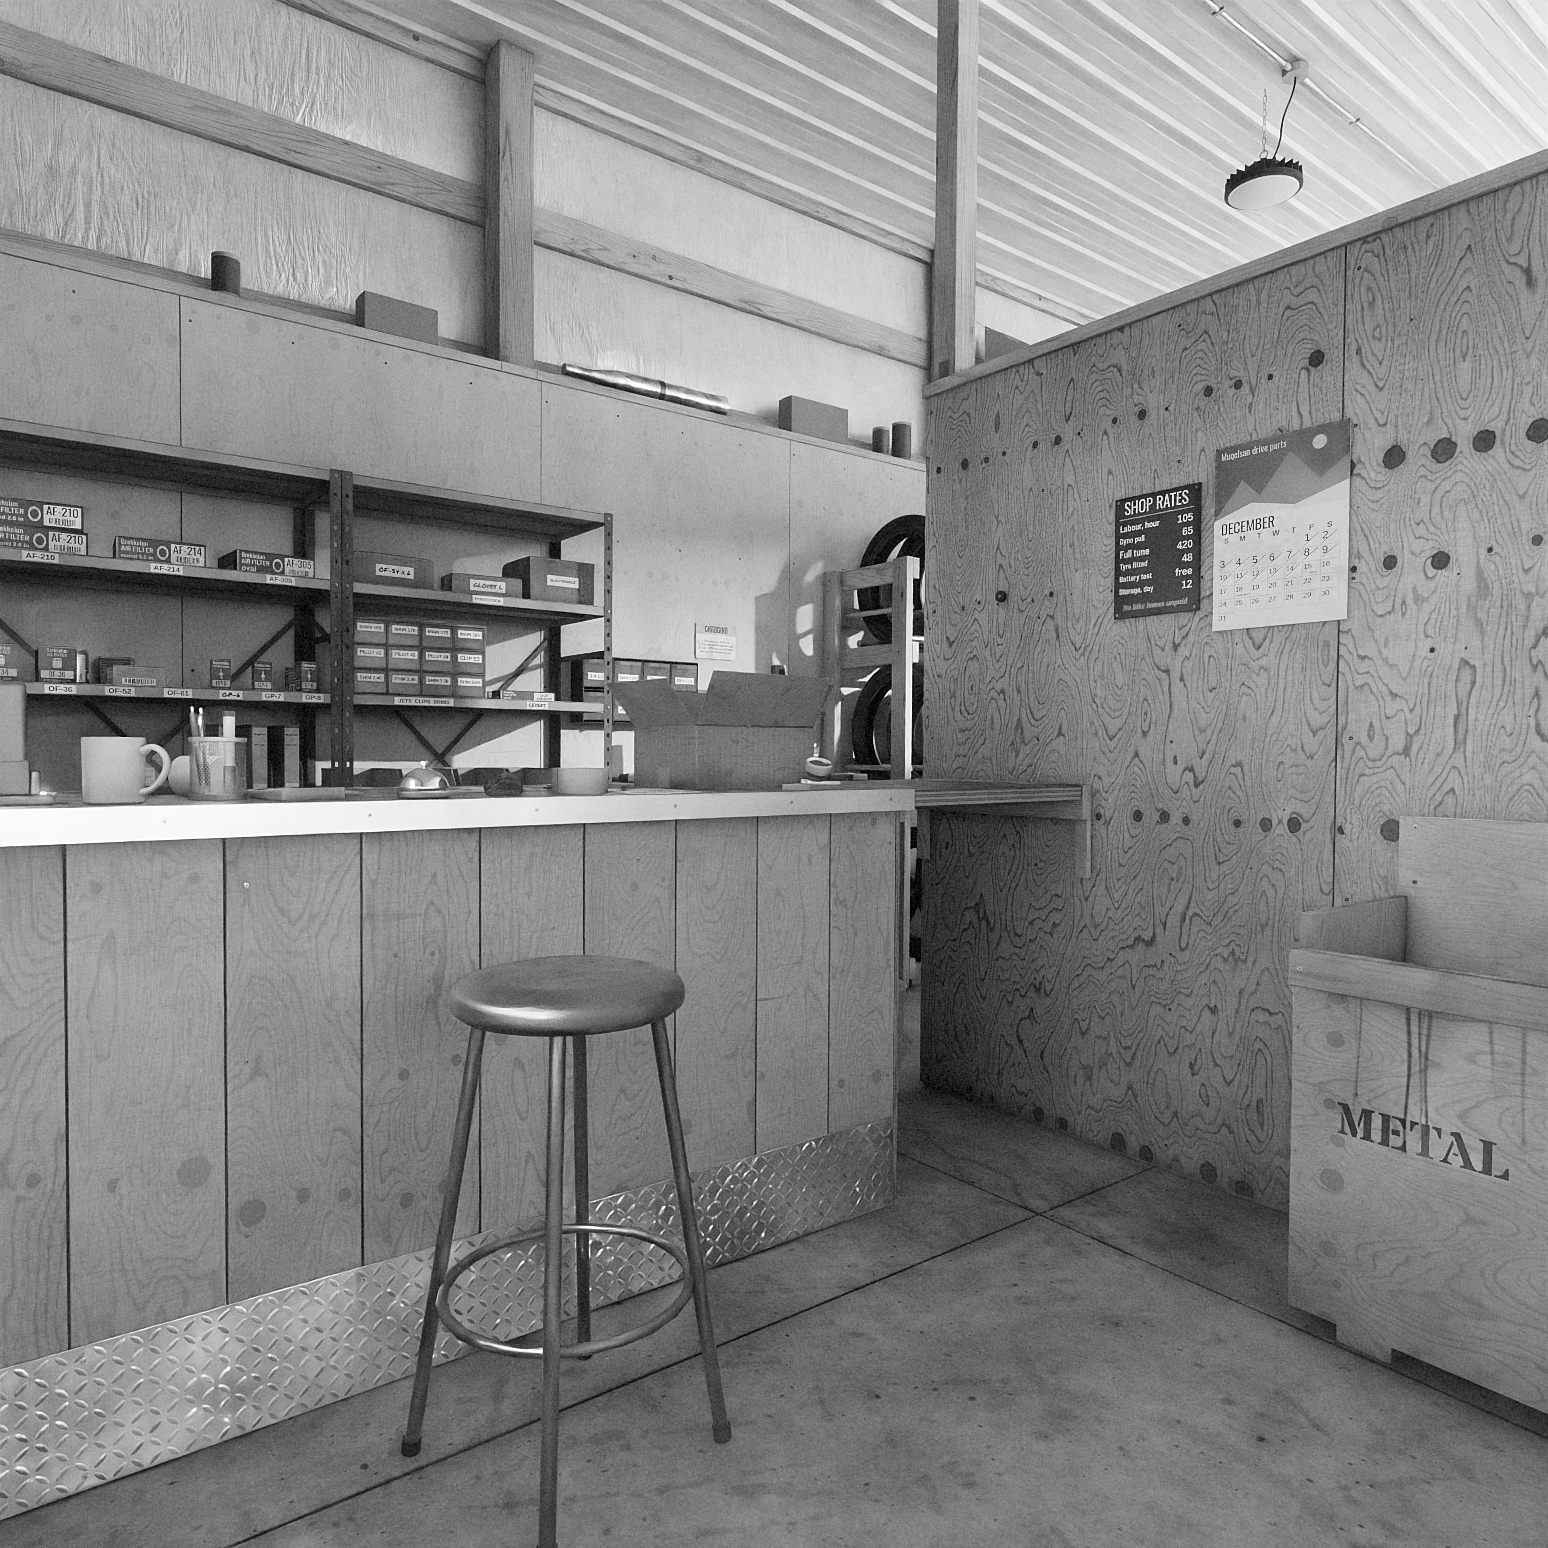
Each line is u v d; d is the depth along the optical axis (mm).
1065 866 2776
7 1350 1376
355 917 1631
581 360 4329
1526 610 1946
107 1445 1445
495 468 3918
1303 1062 1843
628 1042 1932
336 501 3139
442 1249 1506
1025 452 2868
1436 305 2061
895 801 2270
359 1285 1646
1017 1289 1992
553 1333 1338
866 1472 1483
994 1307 1927
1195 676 2475
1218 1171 2441
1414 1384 1699
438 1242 1508
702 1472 1481
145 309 3226
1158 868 2558
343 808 1573
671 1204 1995
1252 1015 2373
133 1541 1345
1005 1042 2944
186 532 3307
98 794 1462
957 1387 1683
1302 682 2276
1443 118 4360
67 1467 1416
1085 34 3865
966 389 3036
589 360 4348
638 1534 1363
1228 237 5374
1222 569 2411
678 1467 1491
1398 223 2105
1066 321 6242
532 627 4023
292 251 3638
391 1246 1677
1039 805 2786
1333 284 2216
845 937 2251
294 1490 1440
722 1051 2062
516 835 1790
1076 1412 1621
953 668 3087
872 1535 1364
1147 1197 2409
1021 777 2890
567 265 4281
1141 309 2566
